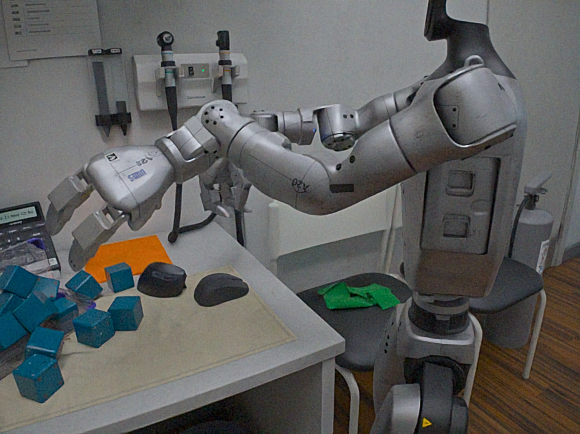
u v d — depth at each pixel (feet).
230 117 1.509
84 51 2.919
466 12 4.721
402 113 1.251
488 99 1.119
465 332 1.846
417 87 2.024
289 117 2.208
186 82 3.171
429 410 1.641
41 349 1.725
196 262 2.990
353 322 3.513
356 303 3.708
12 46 2.666
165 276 2.440
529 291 4.135
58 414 1.548
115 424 1.533
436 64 4.709
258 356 1.930
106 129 3.074
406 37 4.381
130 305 2.112
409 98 2.087
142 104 3.087
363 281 4.263
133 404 1.623
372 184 1.322
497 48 5.194
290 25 3.691
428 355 1.826
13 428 1.459
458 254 1.541
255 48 3.595
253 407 3.416
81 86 2.999
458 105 1.143
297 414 2.487
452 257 1.554
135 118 3.270
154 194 1.394
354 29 4.032
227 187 2.559
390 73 4.412
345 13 3.930
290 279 4.540
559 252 7.671
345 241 4.780
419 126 1.195
